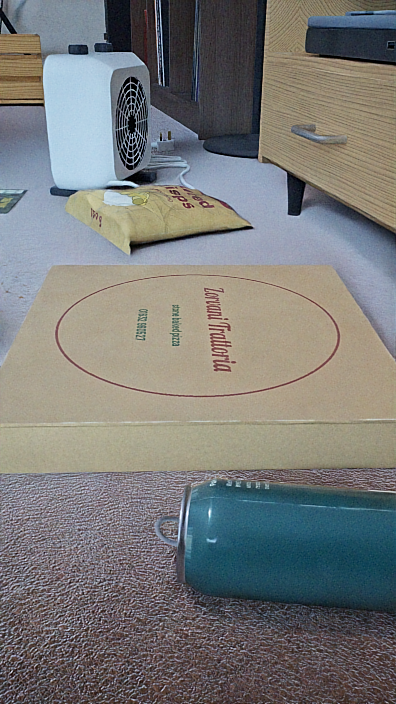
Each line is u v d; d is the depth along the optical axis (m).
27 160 1.502
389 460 0.472
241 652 0.334
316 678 0.321
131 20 2.710
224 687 0.316
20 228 1.011
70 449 0.455
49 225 1.028
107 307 0.626
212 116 1.786
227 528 0.334
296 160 0.933
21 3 2.835
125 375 0.506
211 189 1.268
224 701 0.310
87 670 0.323
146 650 0.334
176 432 0.452
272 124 1.011
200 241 0.963
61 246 0.932
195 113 1.897
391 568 0.325
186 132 1.931
